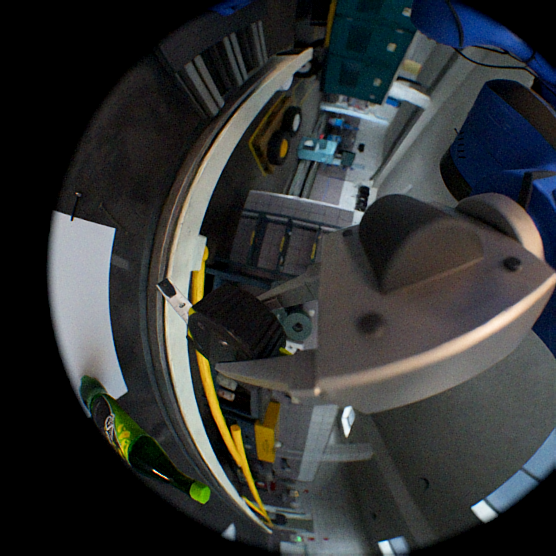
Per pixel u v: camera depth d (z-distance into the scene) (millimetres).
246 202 2094
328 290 57
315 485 2198
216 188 1332
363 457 2177
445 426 1443
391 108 6694
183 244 218
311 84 2317
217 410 294
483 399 1150
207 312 68
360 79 1313
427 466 1160
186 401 195
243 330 71
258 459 1339
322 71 1227
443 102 2586
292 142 3058
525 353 890
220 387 1530
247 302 85
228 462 1319
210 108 146
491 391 1104
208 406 1301
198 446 163
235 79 146
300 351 56
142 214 132
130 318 120
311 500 1514
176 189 180
